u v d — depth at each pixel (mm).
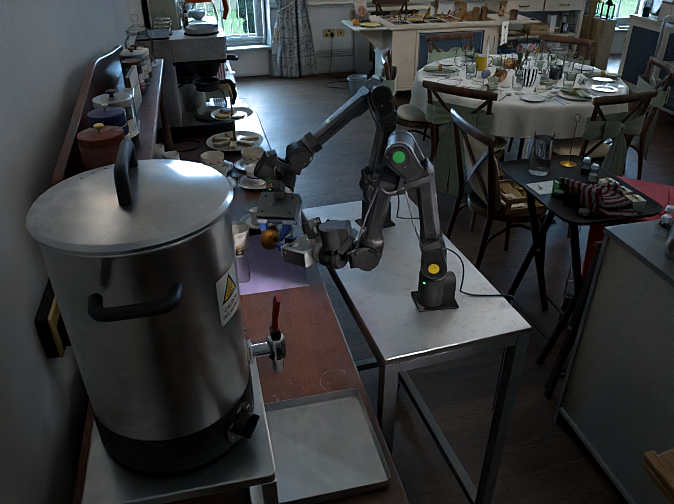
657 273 1588
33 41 1109
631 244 1694
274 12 6586
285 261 1422
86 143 984
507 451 2109
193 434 766
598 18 6947
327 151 4760
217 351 737
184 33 2290
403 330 1304
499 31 5990
